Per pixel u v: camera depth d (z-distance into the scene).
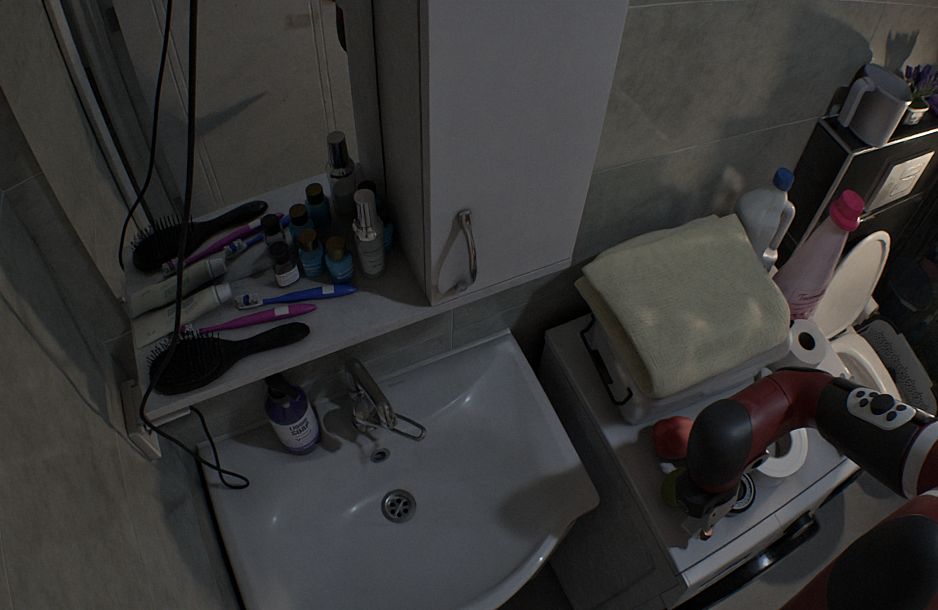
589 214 1.055
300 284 0.809
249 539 1.036
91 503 0.558
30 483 0.436
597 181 0.988
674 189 1.101
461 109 0.551
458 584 1.070
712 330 0.967
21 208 0.564
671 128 0.950
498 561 1.087
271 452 1.115
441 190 0.629
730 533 1.033
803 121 1.092
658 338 0.963
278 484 1.097
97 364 0.737
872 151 1.082
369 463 1.170
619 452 1.120
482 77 0.529
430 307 0.793
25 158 0.522
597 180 0.986
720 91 0.918
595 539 1.378
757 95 0.964
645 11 0.724
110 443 0.688
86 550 0.499
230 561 1.009
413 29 0.492
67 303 0.681
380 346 1.112
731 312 0.993
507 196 0.679
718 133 1.012
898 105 0.954
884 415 0.564
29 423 0.475
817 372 0.726
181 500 0.922
